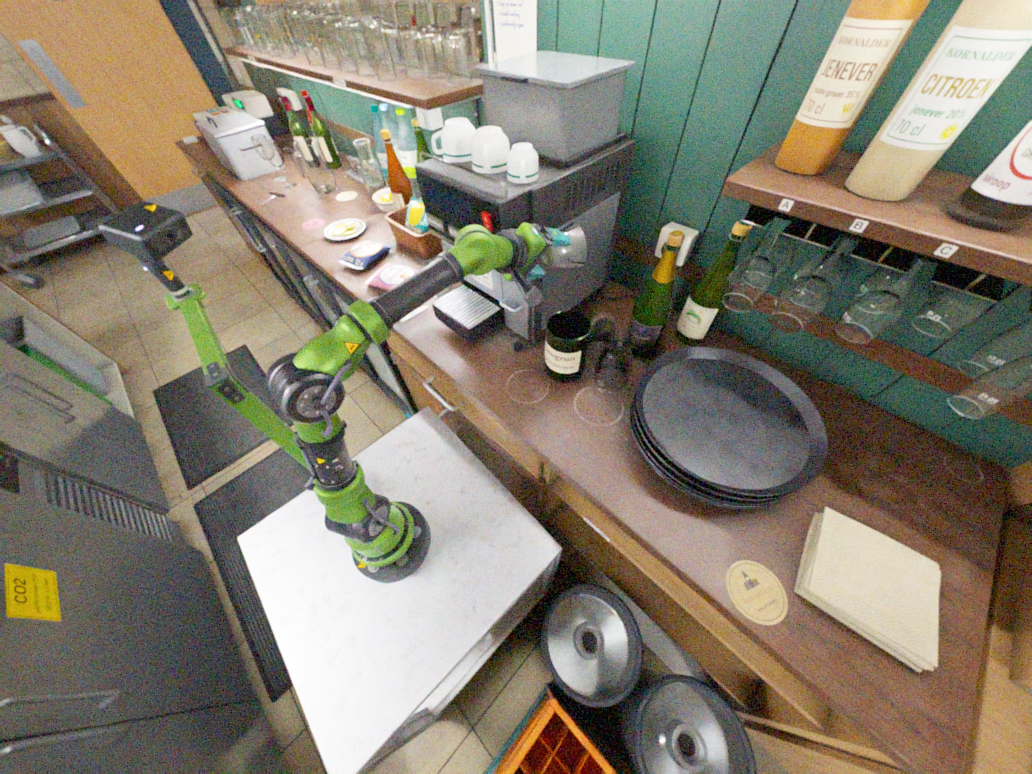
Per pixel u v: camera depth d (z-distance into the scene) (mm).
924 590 543
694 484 668
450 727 1135
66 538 983
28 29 2458
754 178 540
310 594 754
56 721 684
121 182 3239
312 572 781
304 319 2467
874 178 469
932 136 417
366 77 1122
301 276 1792
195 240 3258
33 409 1252
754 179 538
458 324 917
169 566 1257
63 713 703
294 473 1719
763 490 605
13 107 2652
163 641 1020
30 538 894
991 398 503
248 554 810
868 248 497
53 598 840
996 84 379
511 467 1002
